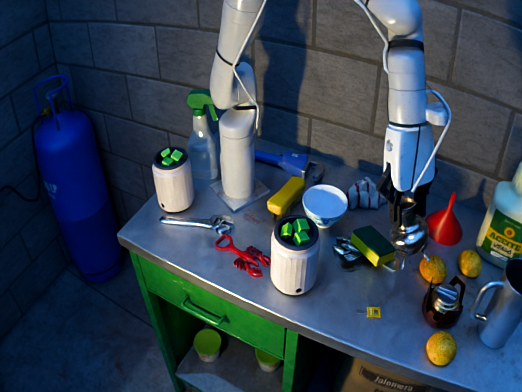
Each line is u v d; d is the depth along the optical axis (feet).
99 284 6.687
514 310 2.123
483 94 2.895
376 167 3.859
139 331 6.007
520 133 2.849
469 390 2.209
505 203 2.682
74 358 5.571
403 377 3.421
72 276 6.805
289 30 3.559
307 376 4.586
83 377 5.340
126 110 5.314
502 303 2.200
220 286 2.972
